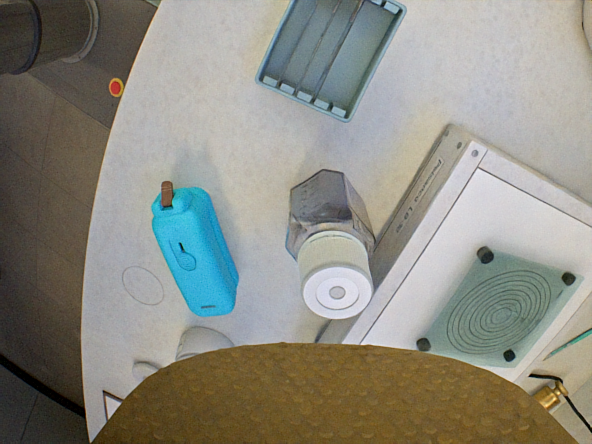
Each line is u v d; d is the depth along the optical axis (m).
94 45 0.717
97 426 0.329
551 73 0.330
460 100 0.316
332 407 0.072
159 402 0.057
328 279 0.207
